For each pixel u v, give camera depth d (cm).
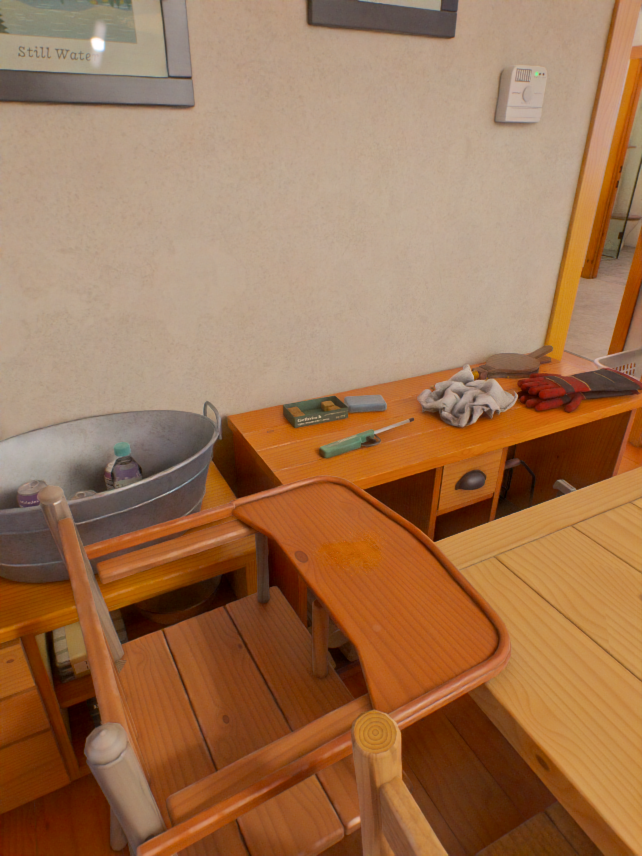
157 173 117.9
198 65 113.0
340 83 127.4
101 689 53.4
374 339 162.7
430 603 77.0
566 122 161.6
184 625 99.4
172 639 96.6
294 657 93.3
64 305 120.4
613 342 357.4
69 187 111.6
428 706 62.7
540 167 164.1
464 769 134.5
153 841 50.1
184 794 56.0
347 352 160.2
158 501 109.8
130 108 110.7
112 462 124.4
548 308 191.5
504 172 158.9
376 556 85.4
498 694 67.6
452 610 75.8
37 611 102.4
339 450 129.7
